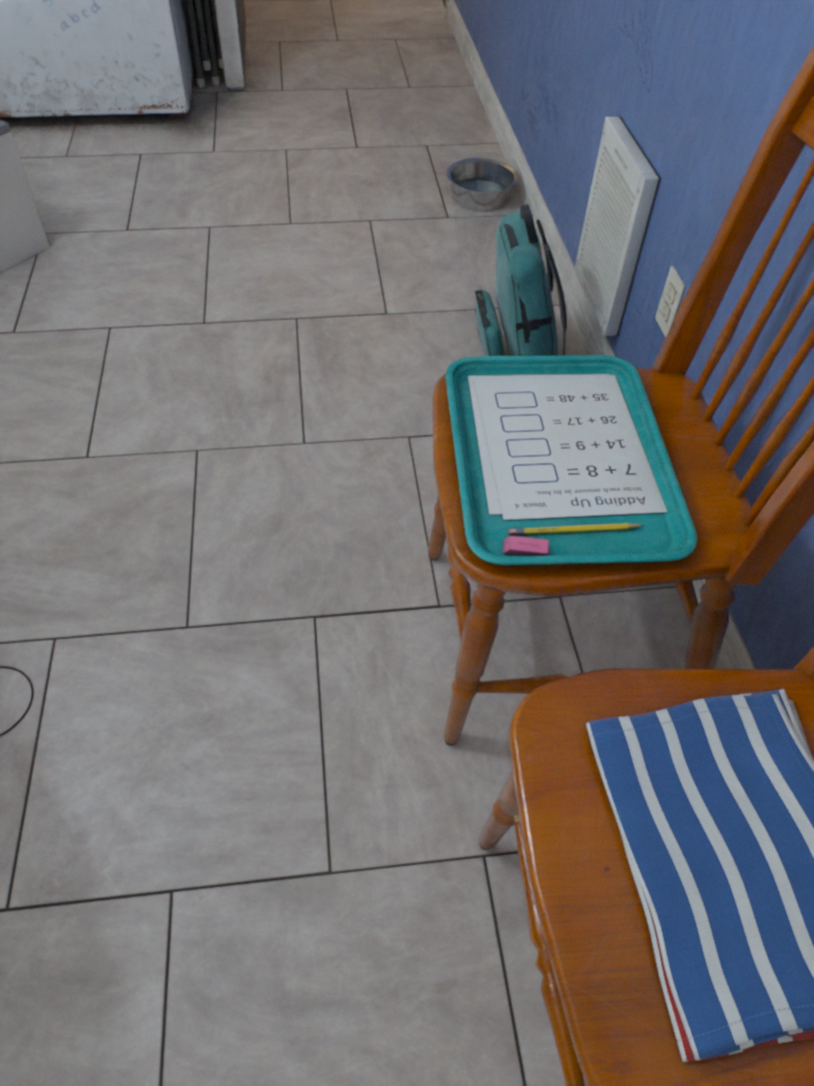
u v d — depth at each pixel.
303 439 1.811
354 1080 1.054
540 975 1.138
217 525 1.645
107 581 1.550
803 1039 0.700
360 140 2.729
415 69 3.113
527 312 1.777
